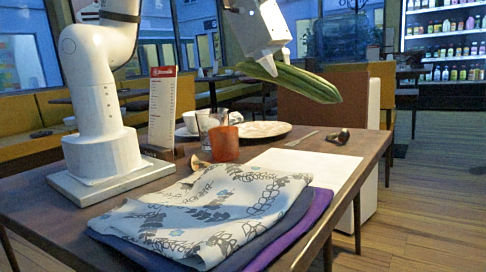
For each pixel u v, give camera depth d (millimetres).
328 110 1358
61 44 522
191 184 535
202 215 392
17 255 1695
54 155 2632
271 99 3440
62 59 533
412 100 2962
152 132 754
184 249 317
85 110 549
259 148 735
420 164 2433
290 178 429
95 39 537
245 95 5103
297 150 694
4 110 2688
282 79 470
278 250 333
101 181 549
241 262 298
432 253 1413
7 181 664
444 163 2410
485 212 1699
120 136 573
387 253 1440
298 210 386
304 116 1429
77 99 546
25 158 2449
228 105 4718
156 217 397
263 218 353
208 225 366
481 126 3289
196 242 327
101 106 555
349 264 1390
